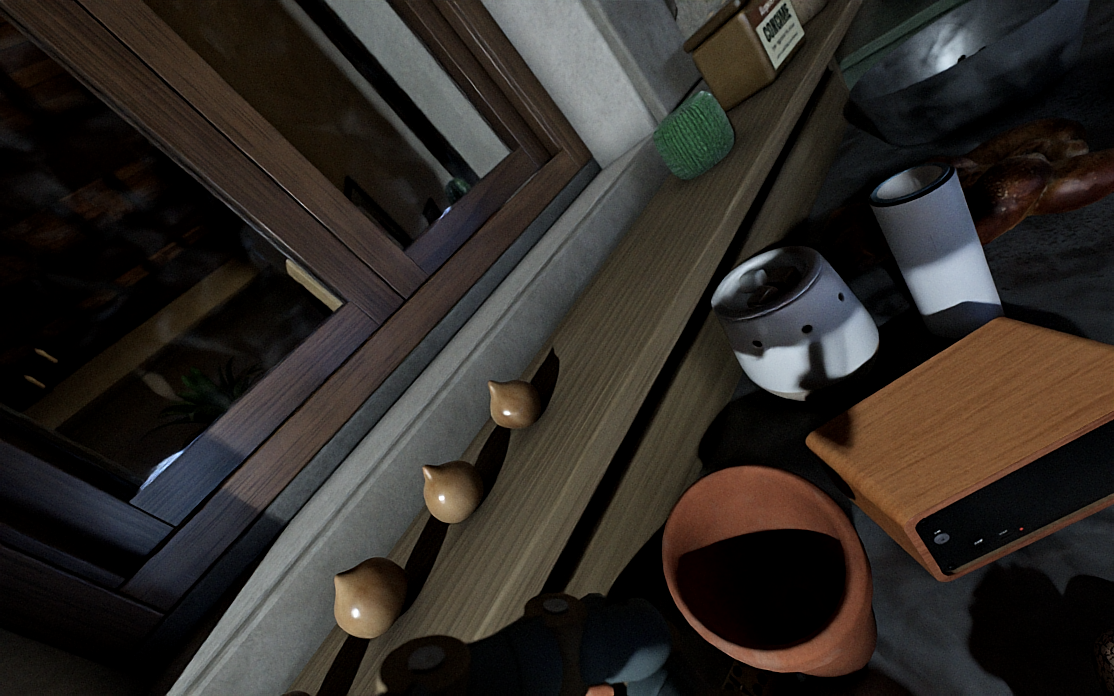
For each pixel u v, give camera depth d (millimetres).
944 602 226
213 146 419
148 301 5150
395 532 316
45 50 375
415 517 308
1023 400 202
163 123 398
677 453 391
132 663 336
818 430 267
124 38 388
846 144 672
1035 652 193
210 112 420
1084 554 204
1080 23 417
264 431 421
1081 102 402
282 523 401
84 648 322
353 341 476
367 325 486
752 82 491
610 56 542
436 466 244
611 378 250
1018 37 413
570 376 294
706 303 449
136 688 329
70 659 315
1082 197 317
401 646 63
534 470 236
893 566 252
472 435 358
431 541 263
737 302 372
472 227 575
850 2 509
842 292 311
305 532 331
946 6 667
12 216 2627
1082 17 415
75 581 323
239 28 1646
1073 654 186
